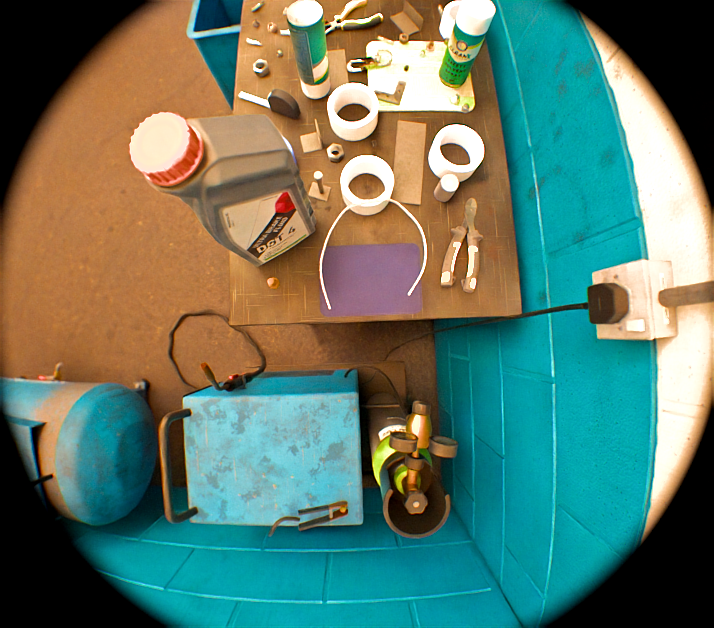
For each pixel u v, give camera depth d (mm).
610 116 382
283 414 793
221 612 687
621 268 345
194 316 1471
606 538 401
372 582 815
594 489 442
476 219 637
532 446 637
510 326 734
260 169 345
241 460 784
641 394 364
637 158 349
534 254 619
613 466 406
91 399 933
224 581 810
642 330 313
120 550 888
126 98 1563
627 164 369
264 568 877
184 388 1445
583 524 462
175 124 275
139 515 1128
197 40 1011
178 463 1418
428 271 629
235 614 688
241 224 423
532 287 633
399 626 654
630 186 368
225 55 1100
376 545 987
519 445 694
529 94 580
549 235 565
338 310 620
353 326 1469
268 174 357
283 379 1070
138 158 273
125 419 992
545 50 502
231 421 791
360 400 1306
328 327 1468
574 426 502
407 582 807
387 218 637
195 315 1472
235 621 660
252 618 677
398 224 636
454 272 629
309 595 769
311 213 560
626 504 370
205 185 319
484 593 738
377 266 627
